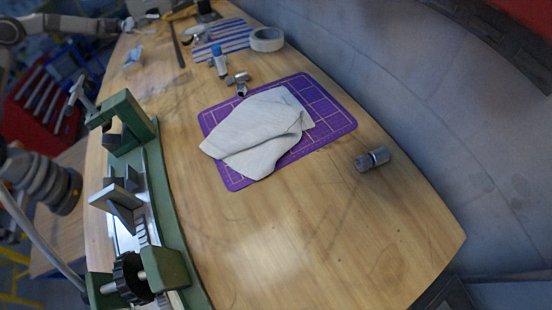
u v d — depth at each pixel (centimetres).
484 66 17.5
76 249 38.6
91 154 36.1
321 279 25.3
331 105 42.8
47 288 69.0
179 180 33.4
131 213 26.7
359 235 28.7
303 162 35.6
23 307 54.5
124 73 52.6
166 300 20.0
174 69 52.7
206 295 22.8
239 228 29.3
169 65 54.2
